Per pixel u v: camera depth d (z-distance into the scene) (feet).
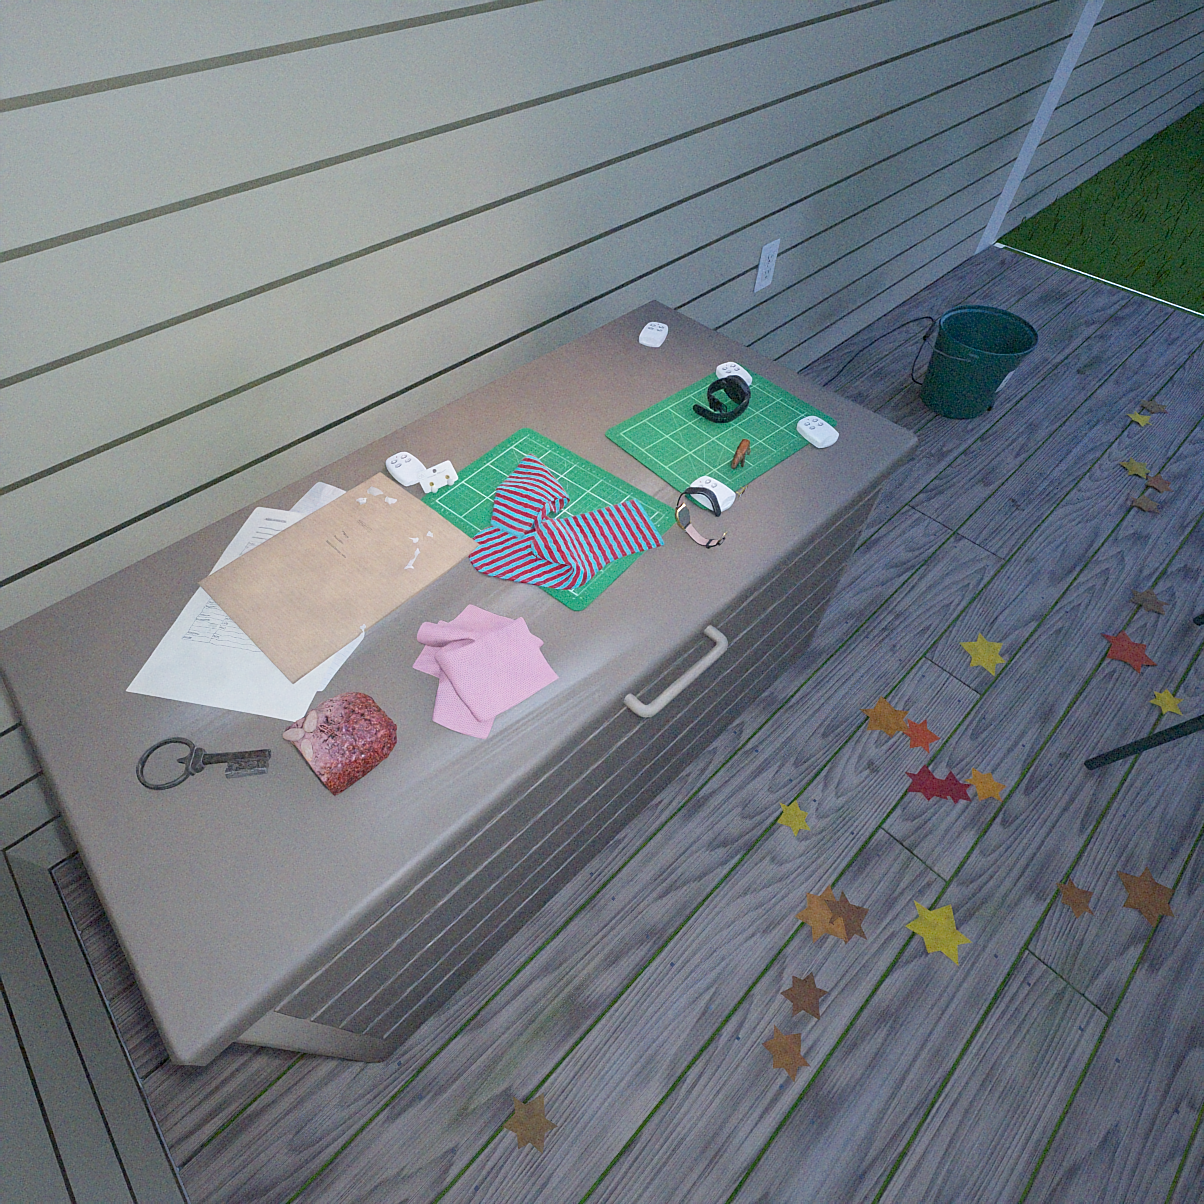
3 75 1.951
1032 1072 3.269
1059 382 6.857
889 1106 3.186
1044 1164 3.058
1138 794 4.142
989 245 8.753
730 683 3.617
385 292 3.191
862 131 5.183
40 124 2.062
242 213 2.582
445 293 3.425
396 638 2.514
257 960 1.843
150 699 2.350
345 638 2.494
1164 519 5.634
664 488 3.029
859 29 4.458
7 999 2.808
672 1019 3.404
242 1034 1.946
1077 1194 2.993
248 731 2.274
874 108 5.114
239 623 2.536
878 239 6.444
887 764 4.265
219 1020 1.759
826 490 3.022
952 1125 3.142
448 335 3.592
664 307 4.018
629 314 3.967
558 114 3.276
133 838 2.050
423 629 2.379
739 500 2.981
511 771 2.186
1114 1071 3.272
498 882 2.796
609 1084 3.238
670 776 3.956
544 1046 3.331
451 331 3.590
